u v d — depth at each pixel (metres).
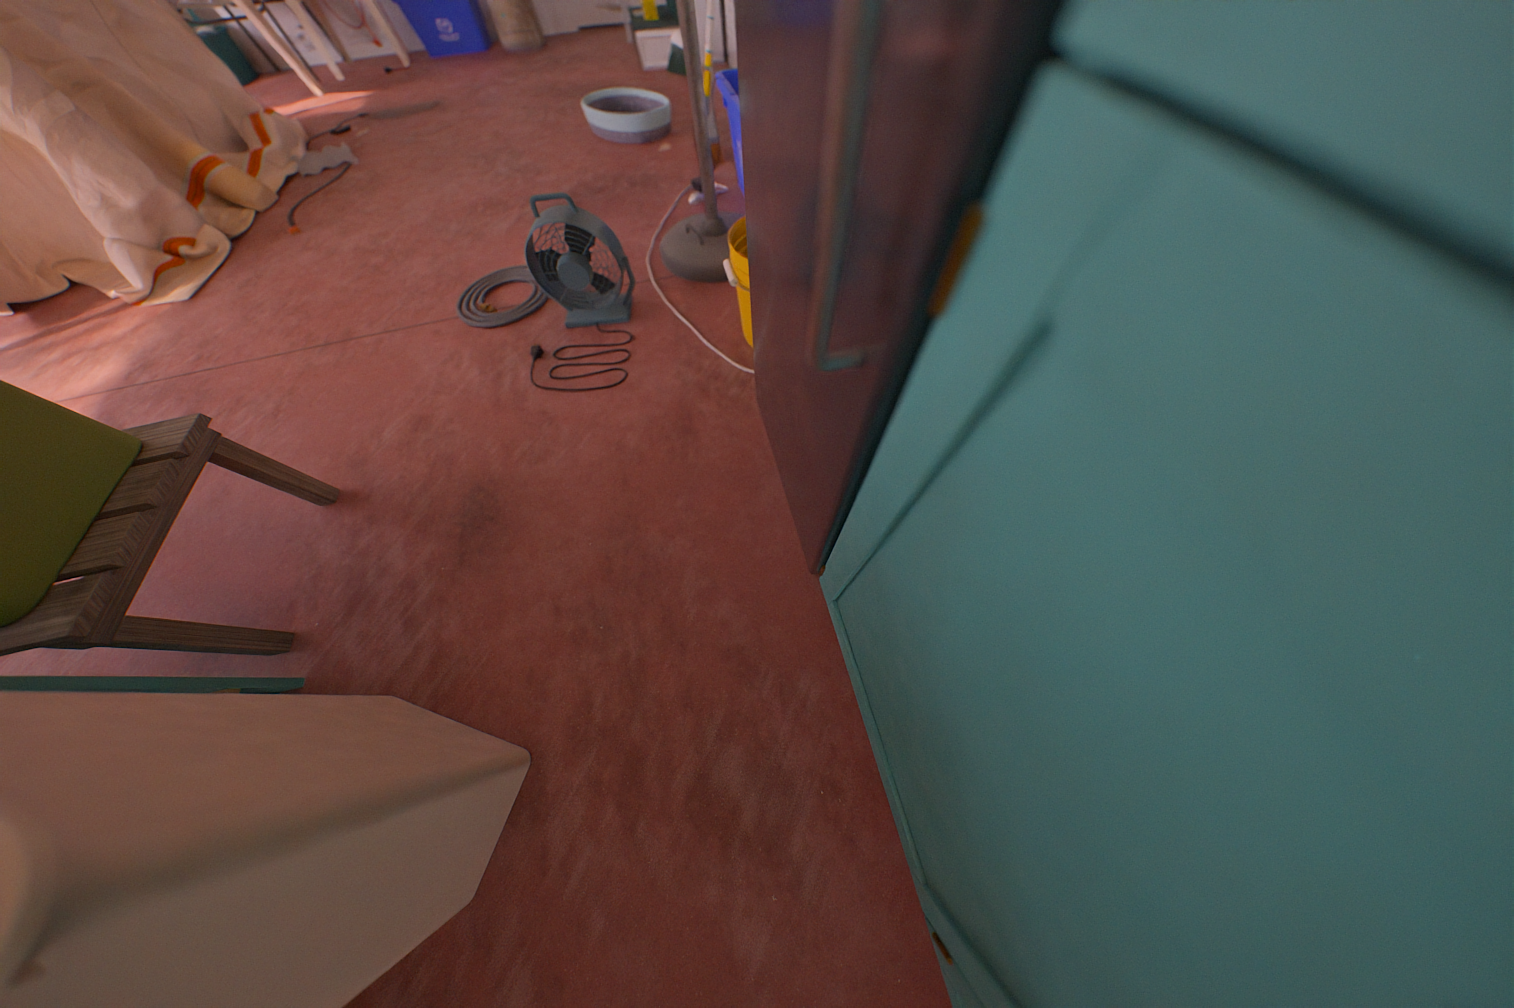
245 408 0.942
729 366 0.994
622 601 0.708
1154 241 0.083
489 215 1.415
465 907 0.494
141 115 1.217
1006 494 0.165
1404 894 0.067
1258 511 0.075
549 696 0.629
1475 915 0.059
